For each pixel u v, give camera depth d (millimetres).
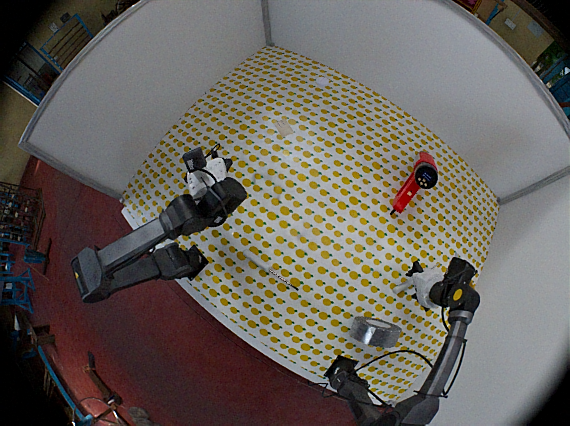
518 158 444
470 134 592
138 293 1428
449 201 677
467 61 370
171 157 725
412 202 677
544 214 331
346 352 564
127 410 961
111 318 1340
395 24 444
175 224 337
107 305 1372
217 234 657
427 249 638
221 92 794
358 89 791
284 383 1271
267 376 1288
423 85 593
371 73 713
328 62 798
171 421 1039
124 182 677
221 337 1368
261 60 839
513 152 453
